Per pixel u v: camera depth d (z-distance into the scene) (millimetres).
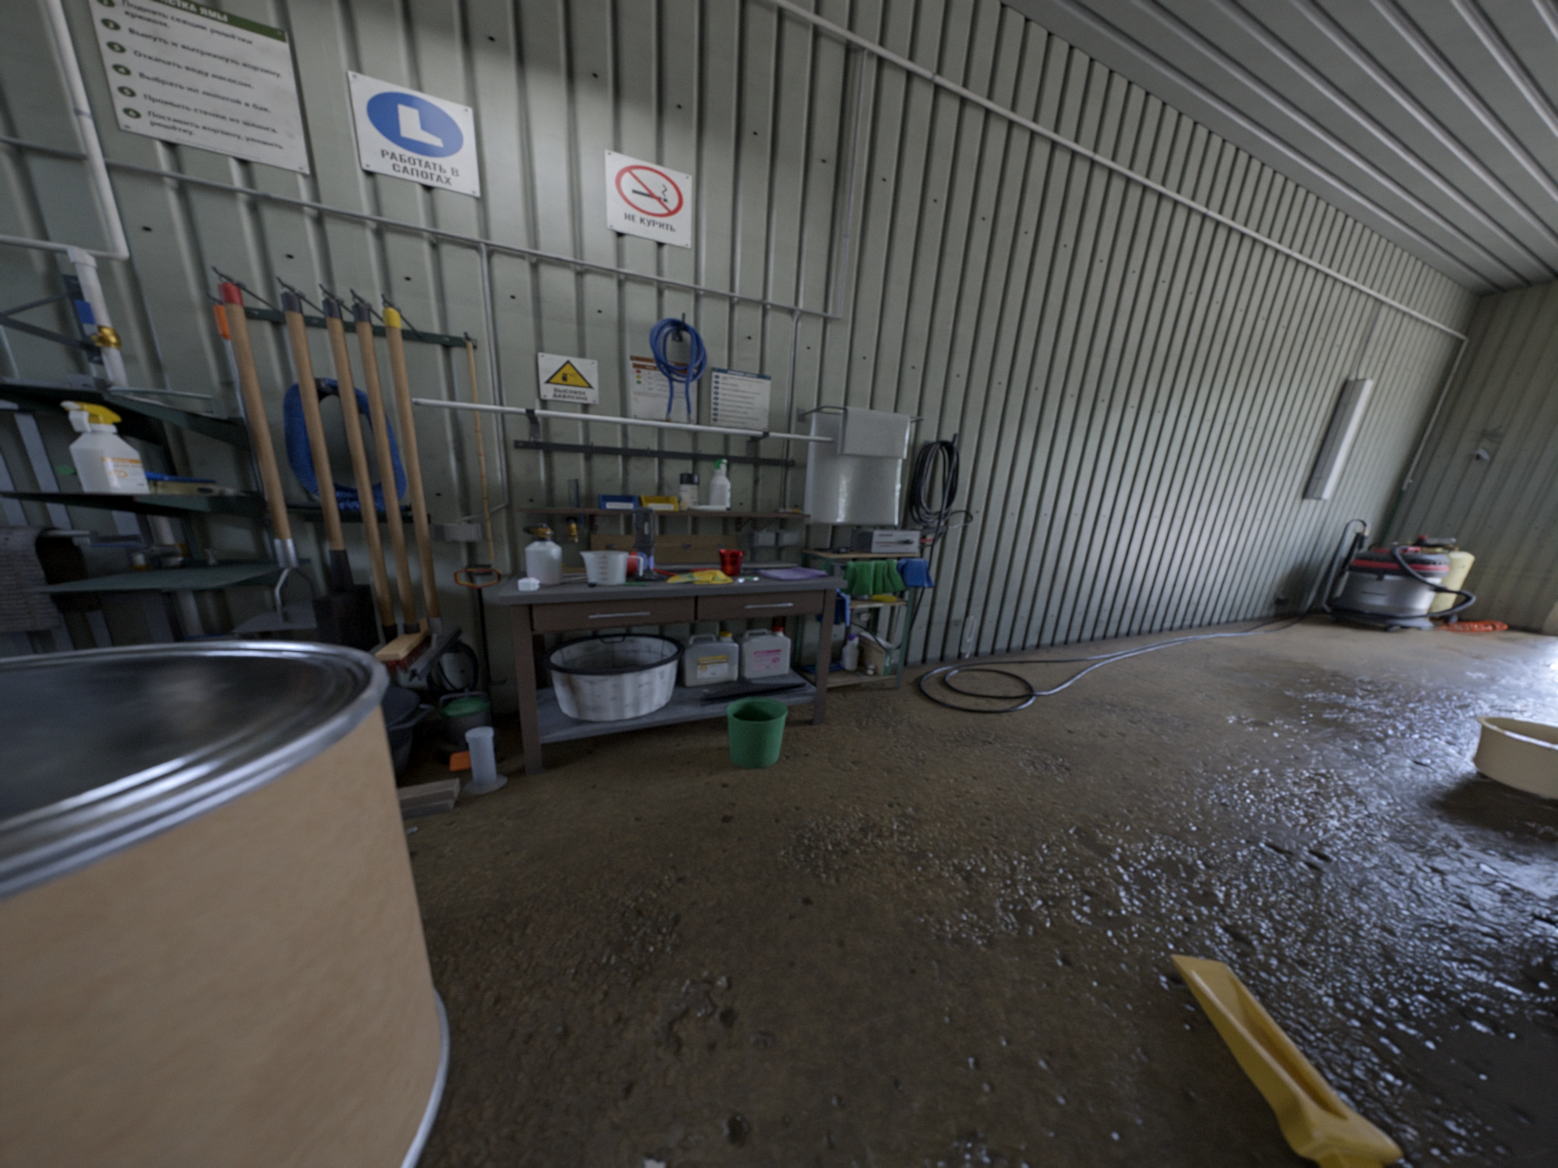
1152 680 2256
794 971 792
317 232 1170
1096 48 1798
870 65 1539
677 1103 613
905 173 1680
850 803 1248
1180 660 2588
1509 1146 596
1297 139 2199
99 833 275
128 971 301
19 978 264
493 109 1223
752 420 1707
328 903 423
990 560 2378
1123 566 2839
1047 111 1826
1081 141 1920
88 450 838
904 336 1866
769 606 1423
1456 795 1368
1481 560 3724
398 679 1510
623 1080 636
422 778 1303
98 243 1038
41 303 964
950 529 2219
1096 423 2402
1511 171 2357
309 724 428
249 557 1280
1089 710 1889
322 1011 424
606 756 1443
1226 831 1181
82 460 839
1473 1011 760
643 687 1416
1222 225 2361
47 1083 279
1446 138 2178
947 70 1638
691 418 1544
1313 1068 628
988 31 1655
